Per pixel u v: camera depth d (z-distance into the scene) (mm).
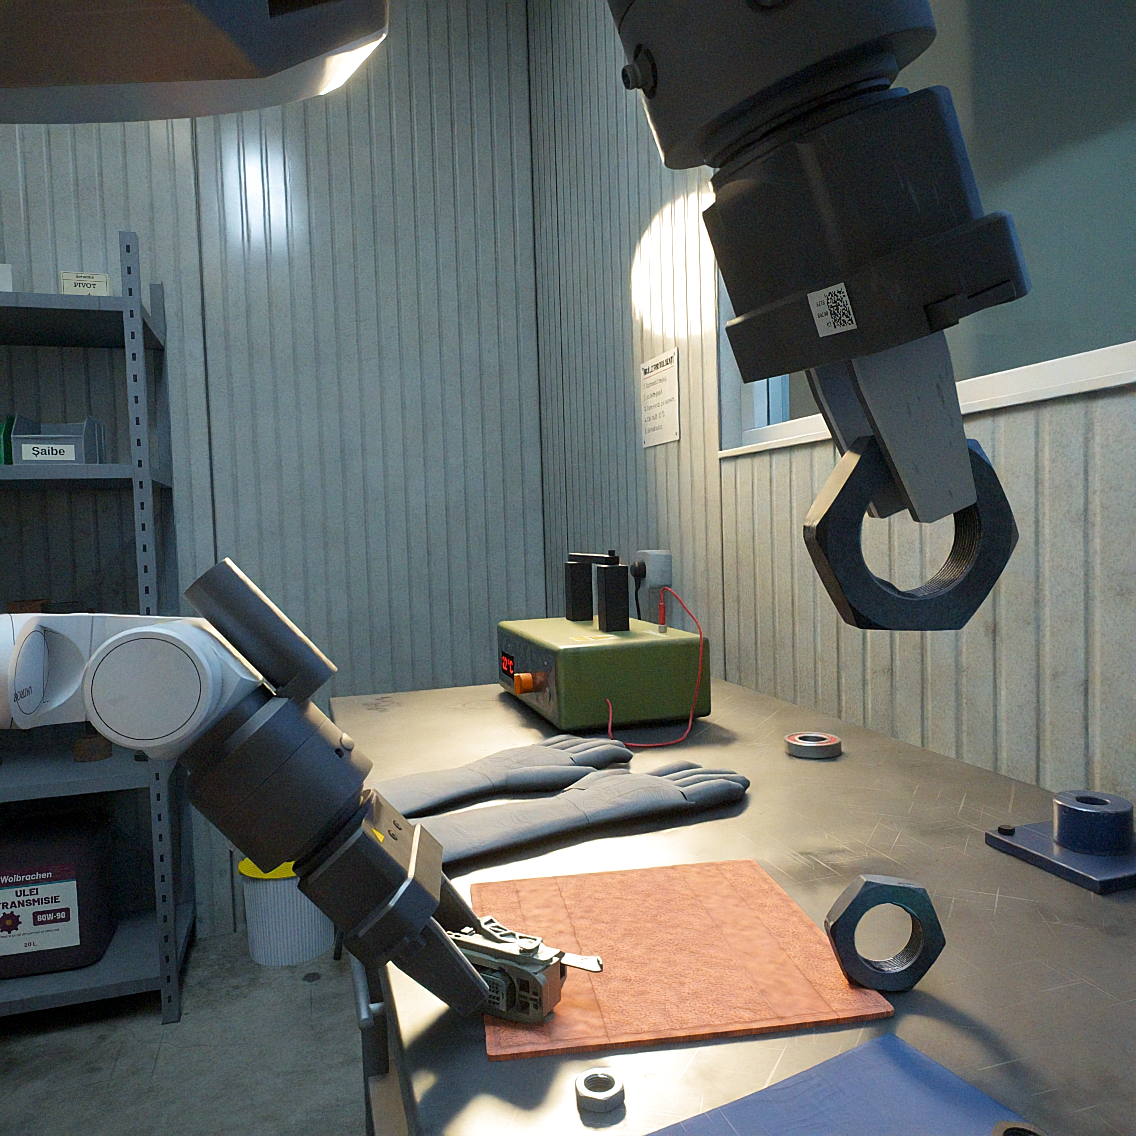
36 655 512
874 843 807
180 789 2546
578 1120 443
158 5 62
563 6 2436
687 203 1749
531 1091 467
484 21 2740
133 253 2055
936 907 671
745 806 923
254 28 71
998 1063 478
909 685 1174
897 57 270
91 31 61
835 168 242
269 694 526
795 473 1417
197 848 2582
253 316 2572
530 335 2822
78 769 2163
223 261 2542
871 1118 436
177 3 62
